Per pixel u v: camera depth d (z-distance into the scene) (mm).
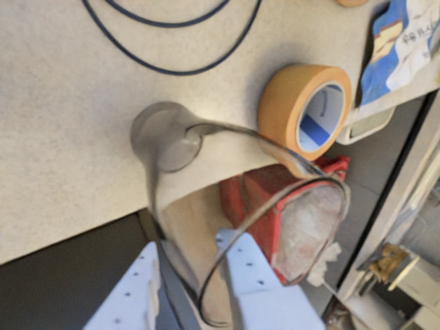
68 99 152
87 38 141
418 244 1416
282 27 214
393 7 284
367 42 294
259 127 254
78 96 154
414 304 1171
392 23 288
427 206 1304
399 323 1257
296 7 211
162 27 159
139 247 1025
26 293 857
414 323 1080
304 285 1750
